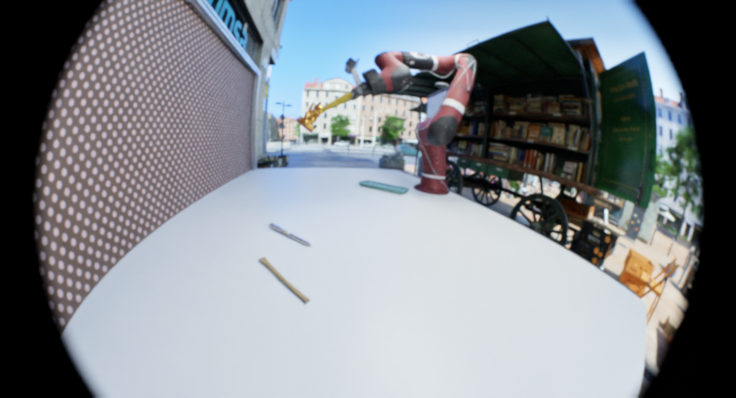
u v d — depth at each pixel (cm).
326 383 13.5
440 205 76.7
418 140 91.2
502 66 128.7
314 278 30.2
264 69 408.5
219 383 9.5
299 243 40.6
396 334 20.7
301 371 14.4
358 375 14.9
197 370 9.6
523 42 74.0
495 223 60.3
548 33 49.0
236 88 84.6
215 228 41.2
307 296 26.0
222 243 35.4
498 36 78.4
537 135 154.3
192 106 46.8
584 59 64.9
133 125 19.6
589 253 91.7
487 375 13.1
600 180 89.5
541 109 139.3
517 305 23.2
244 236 40.1
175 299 17.2
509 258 37.8
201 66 43.7
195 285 21.7
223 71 63.2
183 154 47.1
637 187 38.6
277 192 78.1
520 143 194.9
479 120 239.2
